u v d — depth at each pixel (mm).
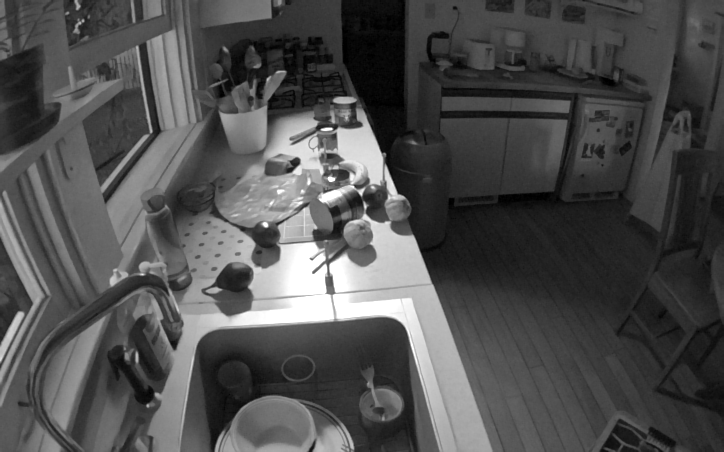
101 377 610
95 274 653
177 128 1448
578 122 2623
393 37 4394
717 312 1313
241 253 981
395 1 4530
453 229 2700
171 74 1342
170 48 1288
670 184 1437
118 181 1082
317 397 861
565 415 1518
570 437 1424
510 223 2753
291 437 696
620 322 1833
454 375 686
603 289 2164
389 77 4655
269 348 819
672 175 1419
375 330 826
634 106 2541
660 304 2015
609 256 2419
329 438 722
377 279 902
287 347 823
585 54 2768
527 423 1511
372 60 4526
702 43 4459
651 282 1592
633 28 2560
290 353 834
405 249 990
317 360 856
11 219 484
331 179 1083
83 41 693
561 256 2437
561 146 2693
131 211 928
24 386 443
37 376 301
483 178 2759
